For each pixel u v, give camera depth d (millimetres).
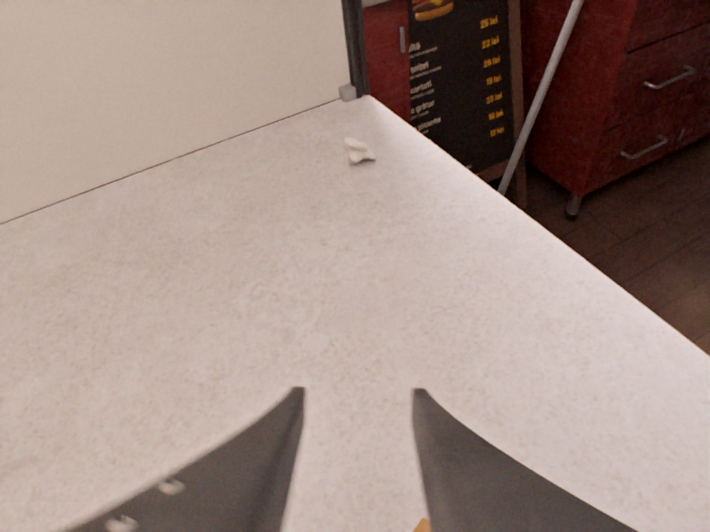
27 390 399
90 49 500
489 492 75
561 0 1277
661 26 1196
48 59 487
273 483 82
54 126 527
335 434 350
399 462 332
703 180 1752
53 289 478
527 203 1753
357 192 537
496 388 362
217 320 432
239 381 387
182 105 583
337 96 683
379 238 484
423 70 1323
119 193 579
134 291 465
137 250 505
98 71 516
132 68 531
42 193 563
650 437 327
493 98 1467
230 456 86
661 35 1218
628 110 1351
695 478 306
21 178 542
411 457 333
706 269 1474
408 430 347
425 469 101
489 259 451
